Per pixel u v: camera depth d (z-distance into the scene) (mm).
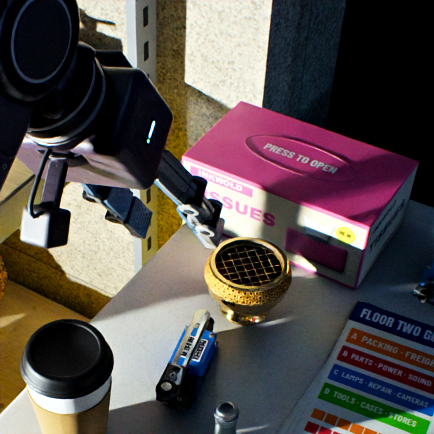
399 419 685
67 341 607
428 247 827
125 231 1174
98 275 1275
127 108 525
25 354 598
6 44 436
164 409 700
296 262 807
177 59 936
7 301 1352
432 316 766
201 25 890
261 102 909
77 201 1192
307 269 805
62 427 619
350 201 756
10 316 1330
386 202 755
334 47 1029
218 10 867
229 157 801
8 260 1390
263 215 793
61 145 531
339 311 771
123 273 1237
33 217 539
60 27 457
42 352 601
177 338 752
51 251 1305
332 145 812
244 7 848
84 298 1335
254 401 704
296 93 984
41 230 542
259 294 714
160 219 1117
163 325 762
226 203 810
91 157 537
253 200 788
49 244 543
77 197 1186
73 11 465
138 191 1080
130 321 766
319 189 768
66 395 587
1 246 1375
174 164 598
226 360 734
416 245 829
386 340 741
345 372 718
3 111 459
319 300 781
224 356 737
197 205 628
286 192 766
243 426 687
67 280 1330
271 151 807
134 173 547
